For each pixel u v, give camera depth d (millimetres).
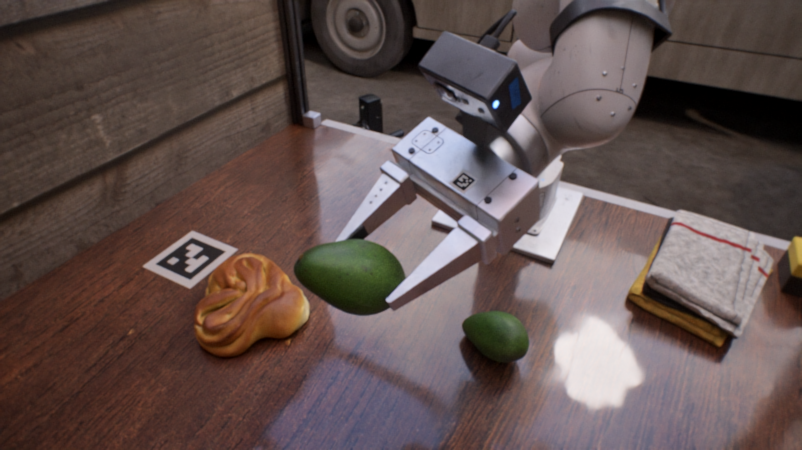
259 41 938
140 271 712
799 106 2946
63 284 689
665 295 644
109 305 658
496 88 309
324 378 572
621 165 2360
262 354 598
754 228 1974
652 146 2518
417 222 814
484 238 353
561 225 795
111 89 709
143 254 741
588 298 680
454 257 357
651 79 3270
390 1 2829
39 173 656
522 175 366
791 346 618
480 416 536
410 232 792
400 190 410
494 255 376
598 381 573
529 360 595
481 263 735
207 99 869
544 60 407
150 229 790
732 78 2251
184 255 740
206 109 874
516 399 553
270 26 952
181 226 797
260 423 526
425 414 537
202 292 680
